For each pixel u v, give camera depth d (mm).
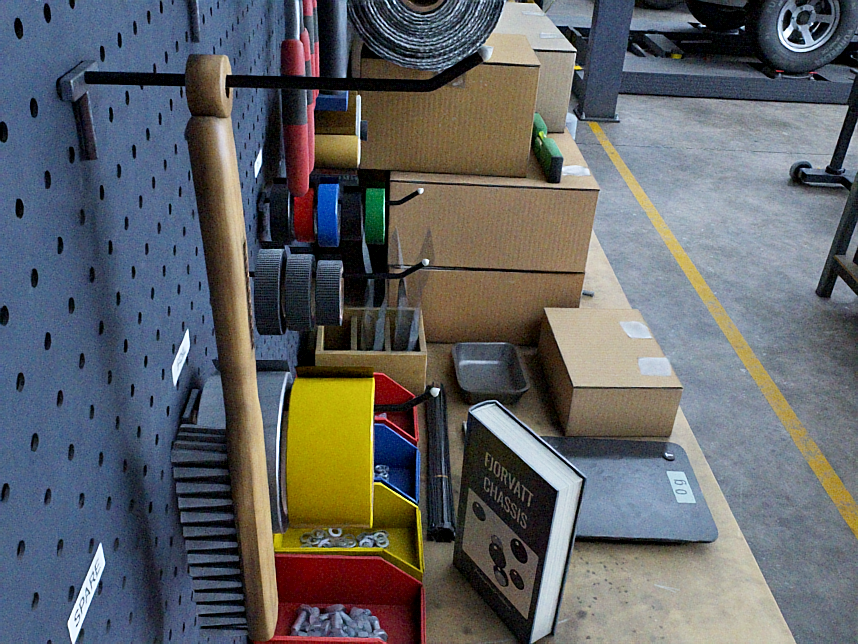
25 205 268
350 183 826
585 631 905
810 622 2103
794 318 3466
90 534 340
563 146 1413
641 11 9485
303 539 991
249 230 733
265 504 412
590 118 5711
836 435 2786
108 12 342
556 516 789
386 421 1089
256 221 767
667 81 6312
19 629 274
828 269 3582
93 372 338
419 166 1262
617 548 1013
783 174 4996
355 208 772
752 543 2331
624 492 1068
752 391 2982
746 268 3851
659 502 1056
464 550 943
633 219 4272
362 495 486
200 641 571
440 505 1037
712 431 2765
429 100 1209
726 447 2696
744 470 2602
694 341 3259
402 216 1269
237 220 330
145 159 402
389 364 1209
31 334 276
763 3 6171
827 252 4057
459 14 994
